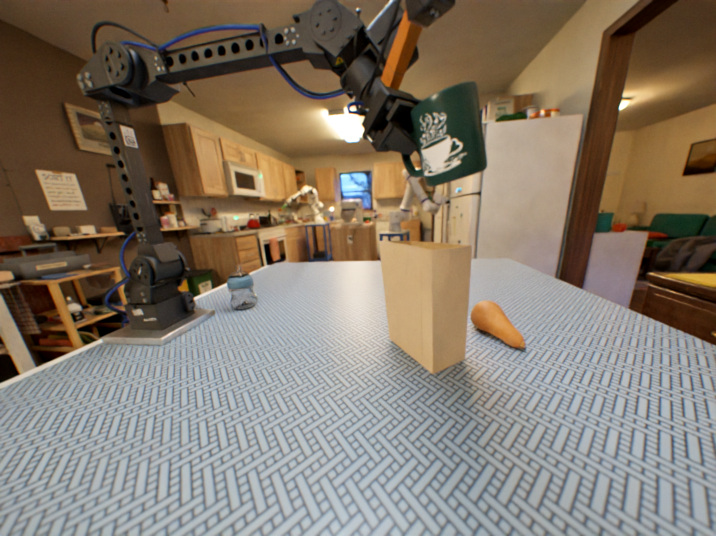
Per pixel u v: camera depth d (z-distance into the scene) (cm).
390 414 31.8
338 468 25.4
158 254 53.0
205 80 227.5
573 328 51.0
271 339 52.4
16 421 33.5
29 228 160.0
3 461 27.8
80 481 25.3
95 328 178.7
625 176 483.3
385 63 35.0
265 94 259.1
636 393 33.3
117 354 49.3
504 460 25.4
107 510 22.6
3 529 21.6
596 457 25.3
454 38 186.5
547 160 165.2
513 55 211.4
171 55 40.6
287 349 48.2
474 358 42.6
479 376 38.0
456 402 33.2
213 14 154.2
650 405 31.3
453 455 26.1
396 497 22.6
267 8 151.6
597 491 22.3
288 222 429.4
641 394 33.1
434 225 429.5
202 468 26.0
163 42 176.4
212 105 278.7
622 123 416.8
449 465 25.2
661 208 418.1
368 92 34.2
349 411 32.5
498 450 26.5
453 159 28.3
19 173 157.2
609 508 21.0
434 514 21.2
